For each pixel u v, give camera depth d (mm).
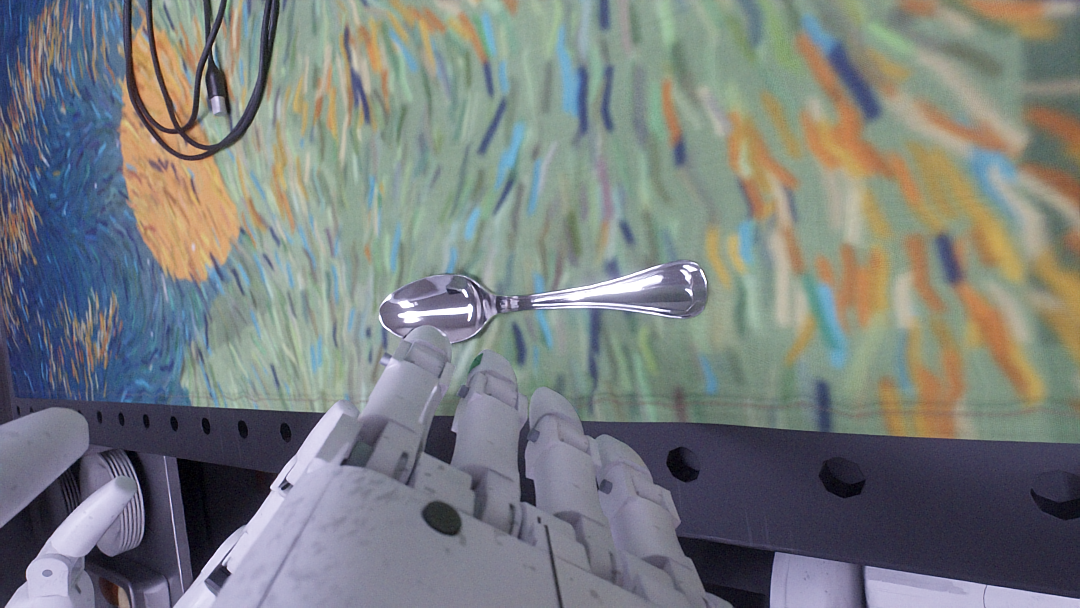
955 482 161
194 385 416
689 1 190
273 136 332
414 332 153
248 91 343
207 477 1413
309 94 310
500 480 105
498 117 239
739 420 194
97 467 1056
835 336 175
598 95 212
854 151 167
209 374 402
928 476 165
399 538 70
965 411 158
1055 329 146
